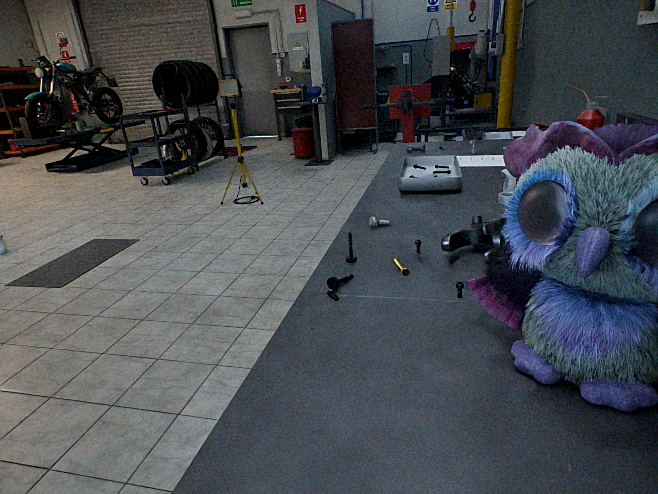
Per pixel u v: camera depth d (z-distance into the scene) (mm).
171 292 2639
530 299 426
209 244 3355
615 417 356
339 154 6464
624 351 358
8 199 5289
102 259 3215
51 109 6450
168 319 2342
